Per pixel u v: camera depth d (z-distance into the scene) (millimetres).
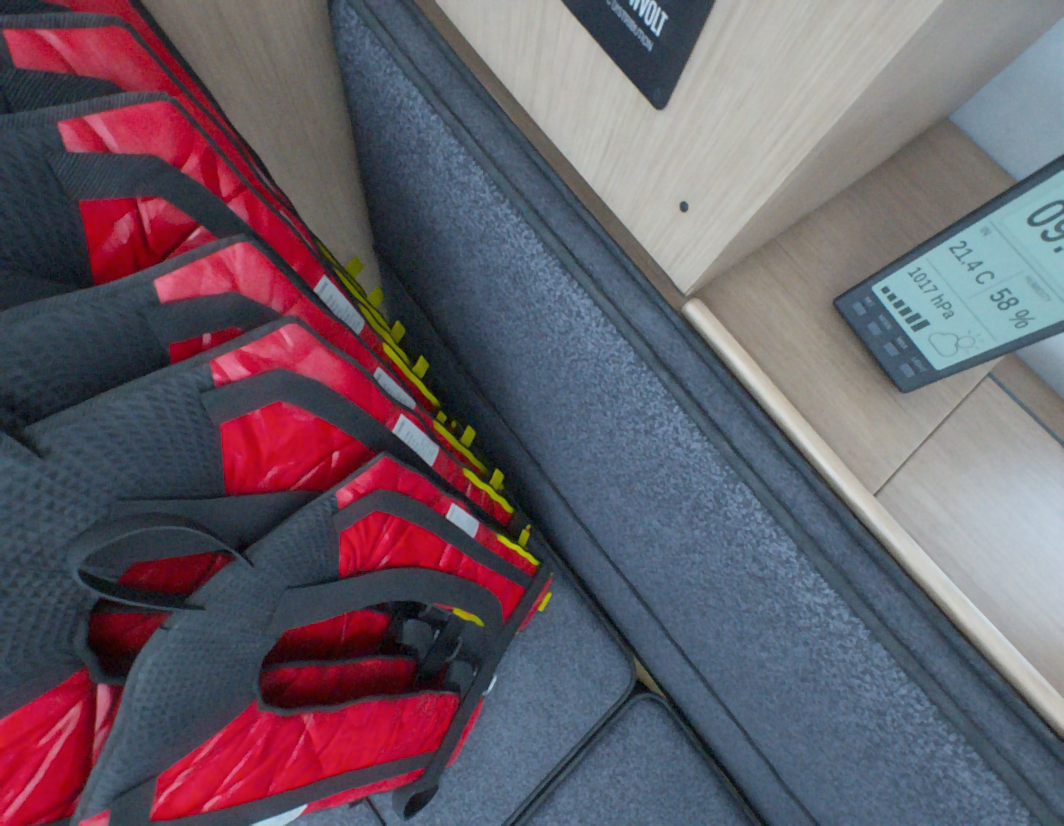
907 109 256
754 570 297
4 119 202
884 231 374
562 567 661
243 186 281
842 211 372
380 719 402
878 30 155
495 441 611
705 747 664
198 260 232
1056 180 241
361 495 302
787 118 189
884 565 271
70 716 232
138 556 225
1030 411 472
